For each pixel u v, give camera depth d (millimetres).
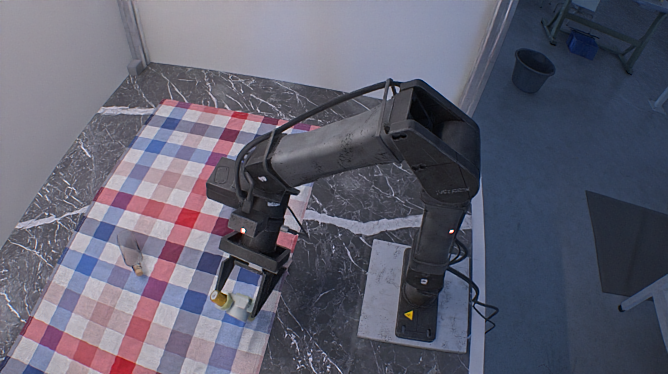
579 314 1612
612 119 2676
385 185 885
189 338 626
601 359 1458
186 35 1028
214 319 654
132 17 961
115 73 1011
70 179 816
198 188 835
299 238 780
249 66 1080
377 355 639
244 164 524
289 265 739
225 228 777
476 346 660
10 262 658
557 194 2099
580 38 3334
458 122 416
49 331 584
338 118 1016
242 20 963
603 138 2498
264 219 518
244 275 716
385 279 723
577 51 3269
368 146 408
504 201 2033
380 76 1023
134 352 593
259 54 1041
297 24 946
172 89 1046
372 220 822
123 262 702
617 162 2346
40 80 717
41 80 721
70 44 787
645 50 3779
